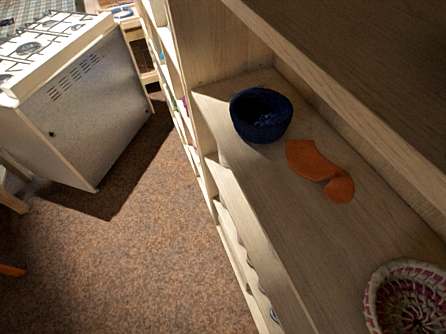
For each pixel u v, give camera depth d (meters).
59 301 1.459
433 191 0.121
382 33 0.191
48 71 1.257
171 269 1.528
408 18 0.202
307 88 0.662
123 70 1.791
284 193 0.512
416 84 0.153
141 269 1.539
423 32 0.188
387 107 0.142
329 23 0.205
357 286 0.402
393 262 0.374
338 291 0.399
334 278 0.411
